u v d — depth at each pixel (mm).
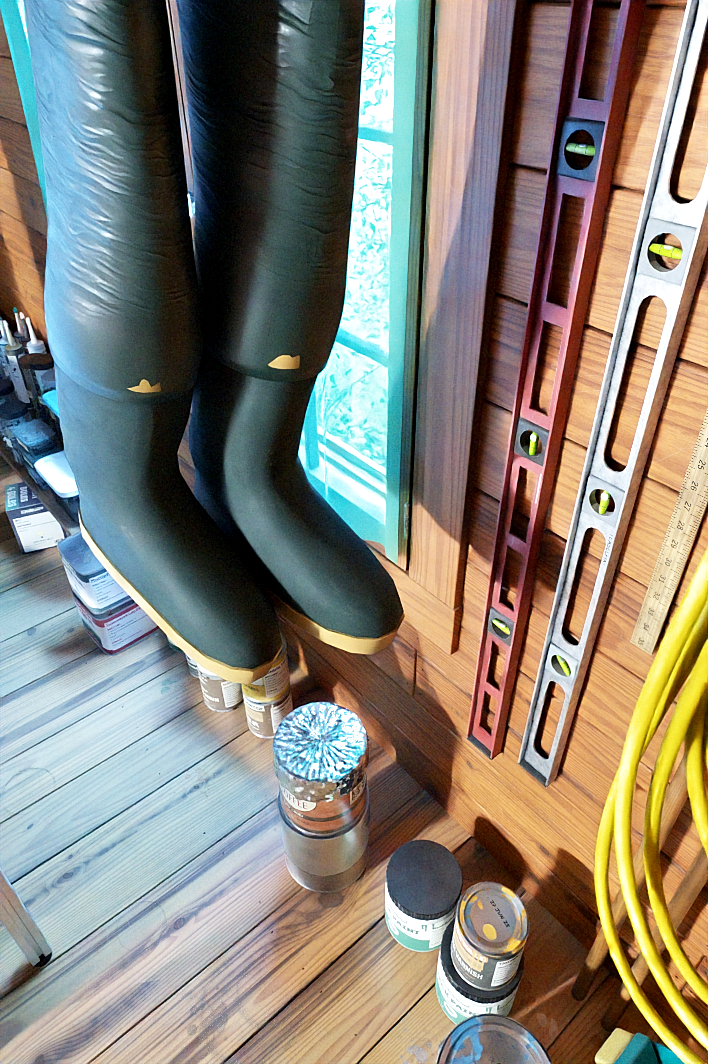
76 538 1769
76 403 629
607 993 1228
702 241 620
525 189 751
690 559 781
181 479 741
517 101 717
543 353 819
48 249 549
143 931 1311
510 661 1066
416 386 995
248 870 1398
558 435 837
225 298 585
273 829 1464
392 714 1504
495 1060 995
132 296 528
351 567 755
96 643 1866
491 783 1305
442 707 1330
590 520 845
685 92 583
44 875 1393
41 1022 1199
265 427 672
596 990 1239
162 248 507
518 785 1237
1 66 1707
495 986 1091
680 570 783
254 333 593
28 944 1212
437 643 1217
